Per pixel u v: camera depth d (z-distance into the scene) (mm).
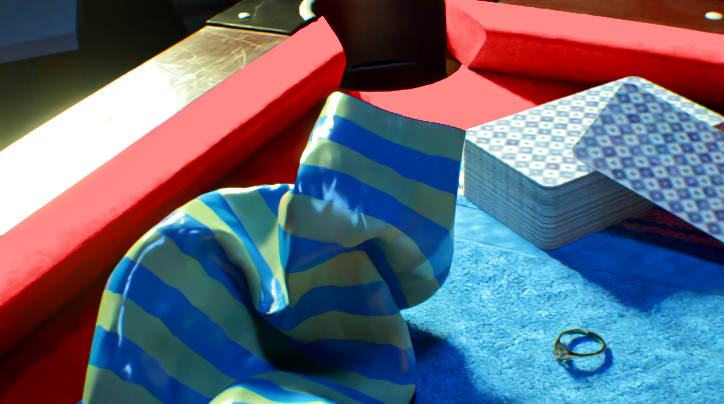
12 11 1450
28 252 447
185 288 400
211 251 408
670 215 505
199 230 404
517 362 417
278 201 431
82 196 488
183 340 396
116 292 392
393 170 402
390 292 397
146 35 3036
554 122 524
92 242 457
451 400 400
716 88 596
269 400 361
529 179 477
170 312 395
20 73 2861
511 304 451
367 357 408
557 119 527
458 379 411
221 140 534
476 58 671
